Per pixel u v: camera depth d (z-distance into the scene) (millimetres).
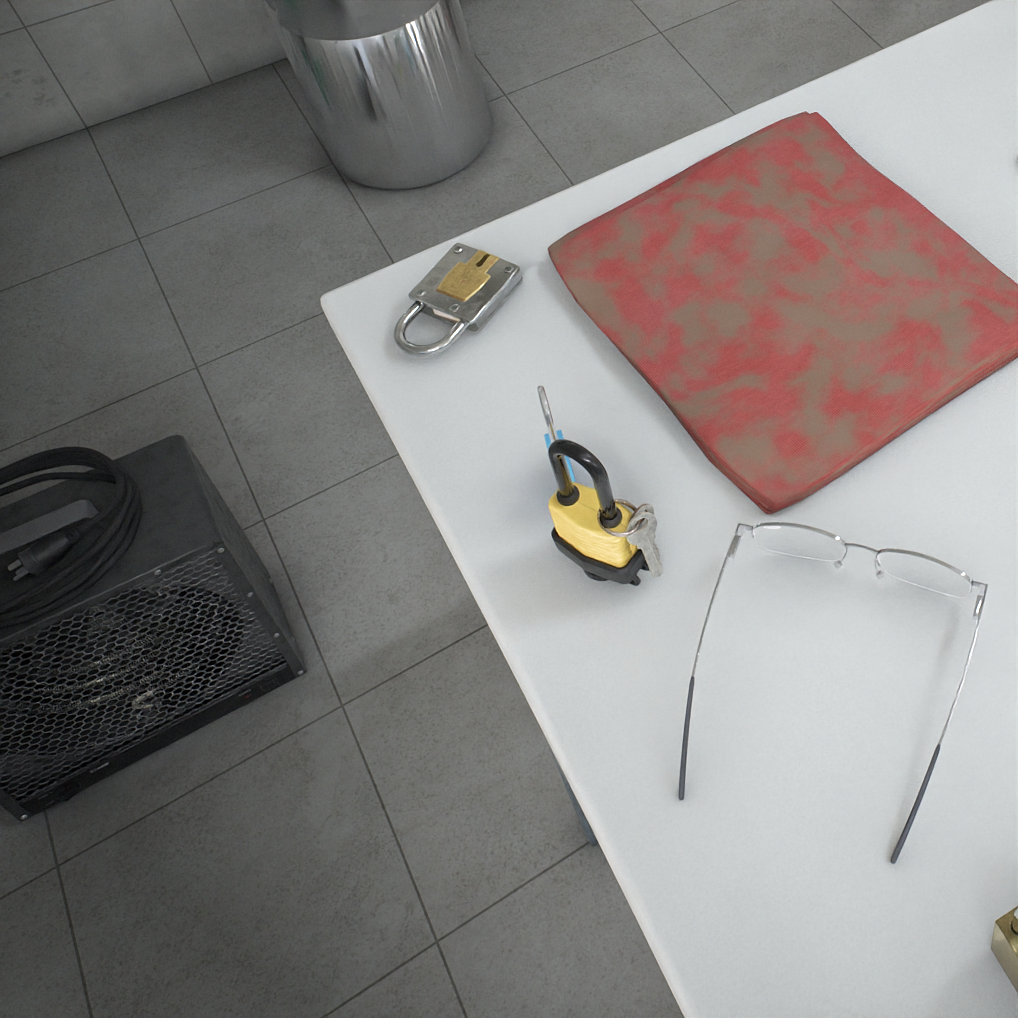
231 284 2056
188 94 2345
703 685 688
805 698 682
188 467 1478
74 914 1481
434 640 1661
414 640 1663
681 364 805
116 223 2147
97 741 1546
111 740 1551
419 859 1496
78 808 1552
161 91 2321
